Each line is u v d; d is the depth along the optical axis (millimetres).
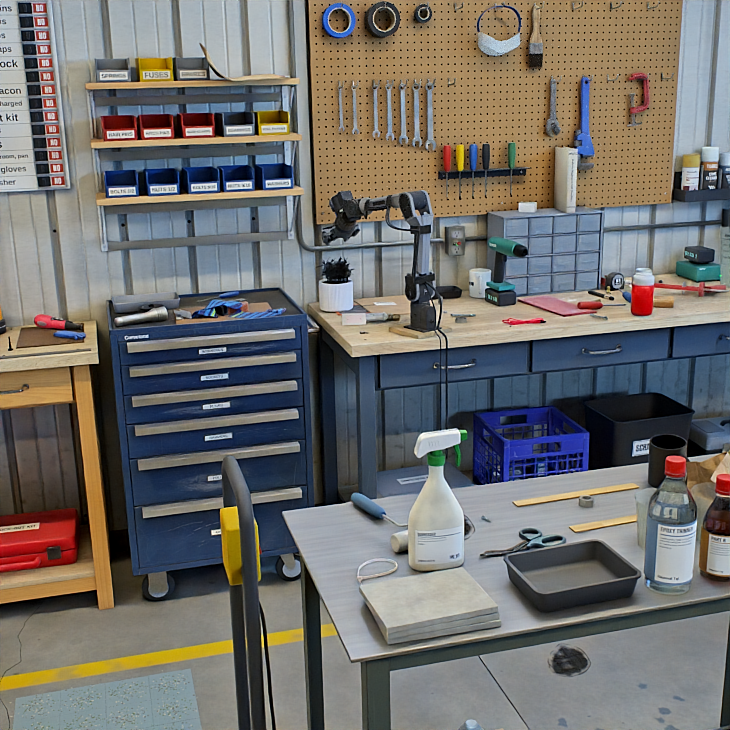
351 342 3120
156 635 3176
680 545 1740
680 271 3973
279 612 3296
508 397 4014
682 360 4188
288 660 3023
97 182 3338
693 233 4042
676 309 3450
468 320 3364
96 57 3275
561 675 2917
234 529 1851
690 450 3965
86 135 3330
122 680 2941
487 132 3672
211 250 3542
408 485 3612
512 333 3218
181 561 3310
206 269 3555
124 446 3156
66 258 3417
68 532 3366
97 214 3406
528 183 3768
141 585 3494
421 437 1824
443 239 3763
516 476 3589
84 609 3343
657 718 2713
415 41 3514
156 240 3477
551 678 2903
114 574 3576
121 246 3450
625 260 3992
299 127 3510
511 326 3268
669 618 1780
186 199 3263
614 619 1747
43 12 3184
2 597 3248
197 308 3345
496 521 2081
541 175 3773
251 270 3599
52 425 3555
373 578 1857
